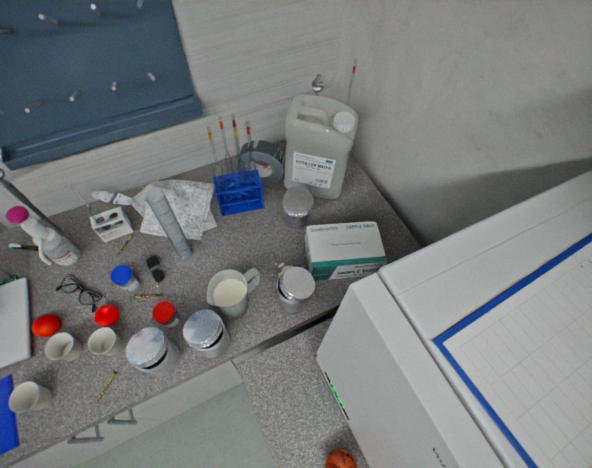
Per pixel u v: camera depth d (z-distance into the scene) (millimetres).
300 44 983
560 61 545
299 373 813
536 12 550
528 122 628
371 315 362
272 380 803
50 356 764
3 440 724
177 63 856
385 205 1072
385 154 1078
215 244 983
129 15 727
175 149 1087
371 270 912
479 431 310
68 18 684
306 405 779
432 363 339
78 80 785
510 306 364
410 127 925
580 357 339
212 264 951
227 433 1526
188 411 1565
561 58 542
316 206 1062
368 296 373
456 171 833
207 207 1025
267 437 745
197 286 916
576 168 582
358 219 1042
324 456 730
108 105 864
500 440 304
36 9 651
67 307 877
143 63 819
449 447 303
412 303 367
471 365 332
